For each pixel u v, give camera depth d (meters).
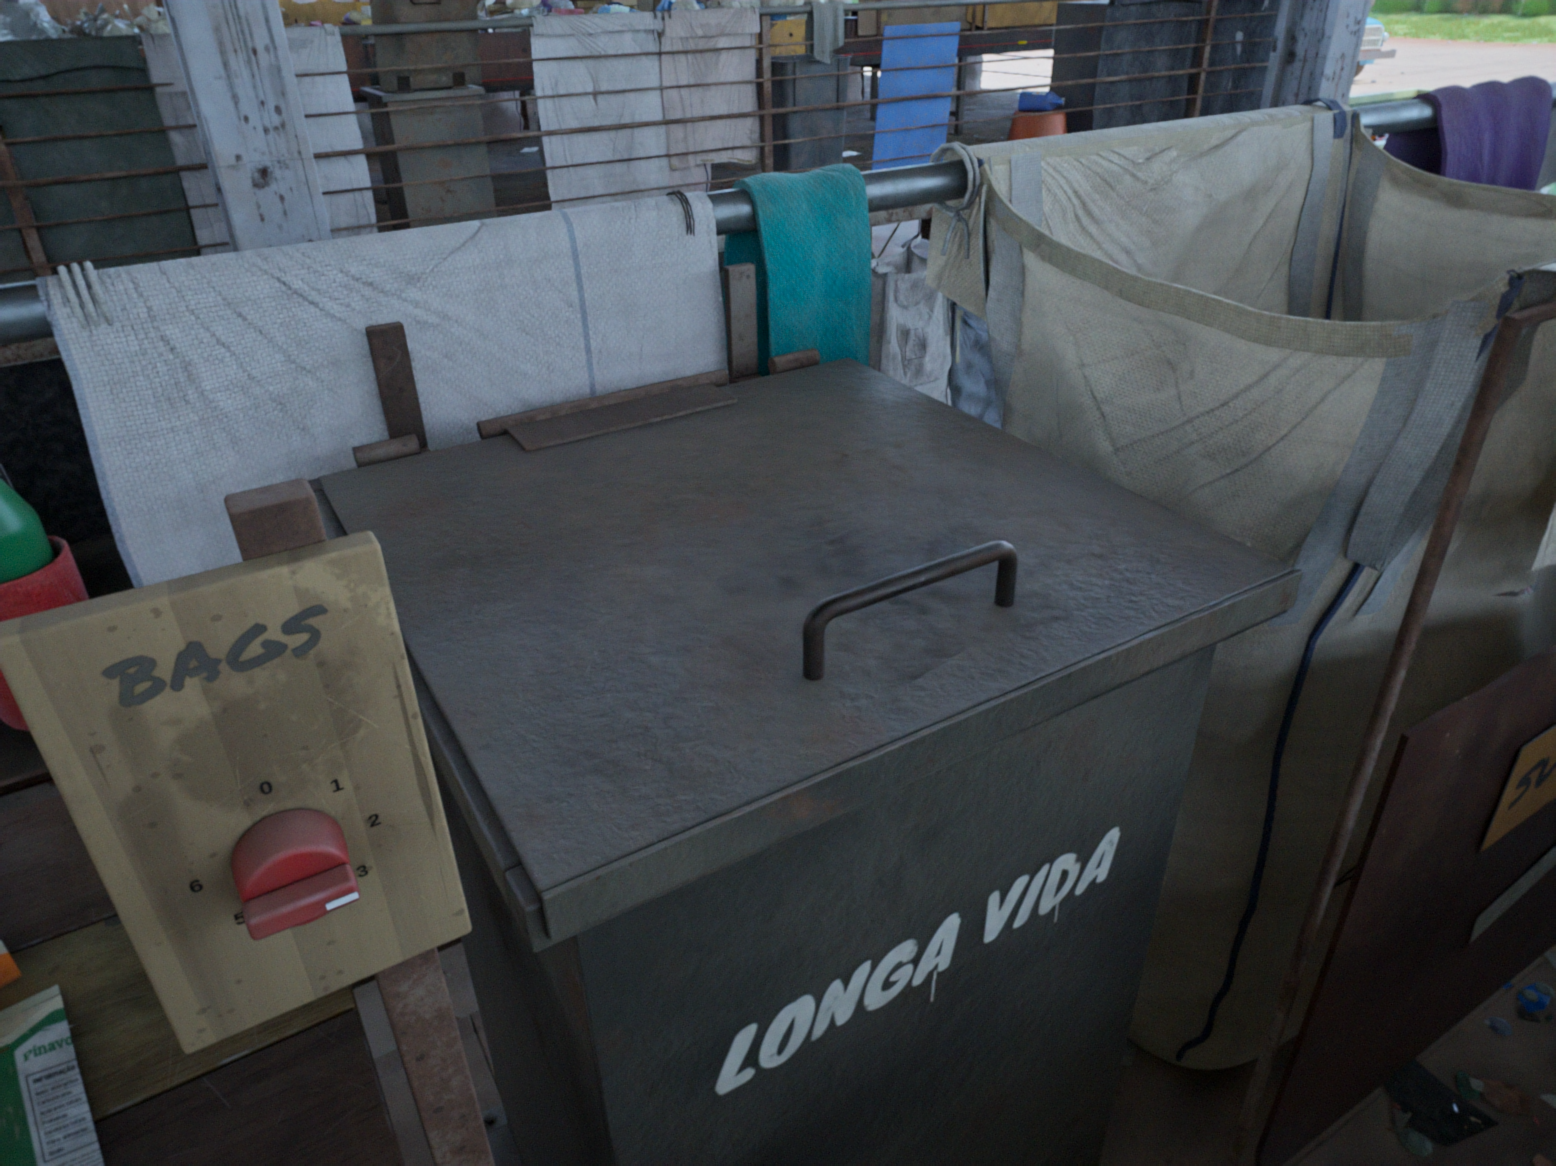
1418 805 0.874
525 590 0.673
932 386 6.571
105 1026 0.595
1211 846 1.093
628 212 0.980
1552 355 0.840
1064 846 0.733
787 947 0.614
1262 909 1.147
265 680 0.316
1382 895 0.921
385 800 0.355
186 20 3.845
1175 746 0.756
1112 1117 1.265
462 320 0.926
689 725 0.550
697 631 0.627
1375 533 0.855
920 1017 0.729
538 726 0.551
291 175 4.228
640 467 0.835
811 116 6.175
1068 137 1.224
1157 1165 1.214
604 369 1.017
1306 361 0.858
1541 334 0.804
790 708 0.560
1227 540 0.710
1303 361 0.860
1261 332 0.874
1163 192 1.295
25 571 0.766
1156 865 0.821
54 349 4.575
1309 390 0.874
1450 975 1.158
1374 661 1.011
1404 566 0.921
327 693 0.328
